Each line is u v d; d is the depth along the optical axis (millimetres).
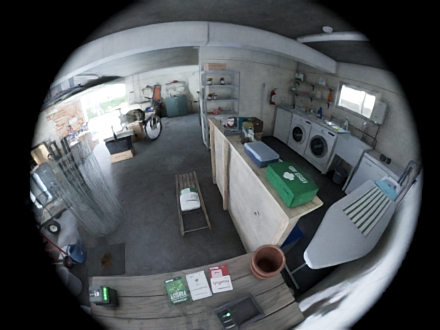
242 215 1221
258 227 924
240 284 461
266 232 816
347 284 368
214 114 2667
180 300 392
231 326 287
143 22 761
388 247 305
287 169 628
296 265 1146
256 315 334
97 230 1322
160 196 1929
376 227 500
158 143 3423
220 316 318
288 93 3173
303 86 2842
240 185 1133
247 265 530
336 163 2425
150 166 2557
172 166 2554
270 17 851
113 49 863
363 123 1696
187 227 1547
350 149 1700
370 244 433
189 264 1191
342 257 427
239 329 280
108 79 3424
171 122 4976
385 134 1317
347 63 1515
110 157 2615
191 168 2502
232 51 2232
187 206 1449
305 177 580
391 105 1058
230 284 460
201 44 1314
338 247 471
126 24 677
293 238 922
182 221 1576
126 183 2131
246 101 3025
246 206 1085
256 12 789
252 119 3334
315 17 617
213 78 2503
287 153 3015
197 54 2909
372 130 1551
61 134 3331
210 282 467
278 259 440
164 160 2730
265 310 364
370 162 1371
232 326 287
